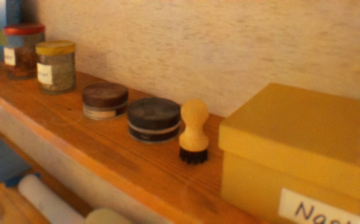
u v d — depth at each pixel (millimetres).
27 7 794
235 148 226
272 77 366
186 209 232
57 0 687
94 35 602
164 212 243
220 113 420
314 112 248
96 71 606
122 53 549
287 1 348
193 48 444
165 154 320
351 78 304
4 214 610
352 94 304
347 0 303
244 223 213
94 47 605
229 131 229
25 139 882
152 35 497
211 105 429
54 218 568
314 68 331
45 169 810
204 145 299
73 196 693
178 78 467
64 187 726
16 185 720
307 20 334
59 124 389
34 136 835
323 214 181
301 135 209
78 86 544
